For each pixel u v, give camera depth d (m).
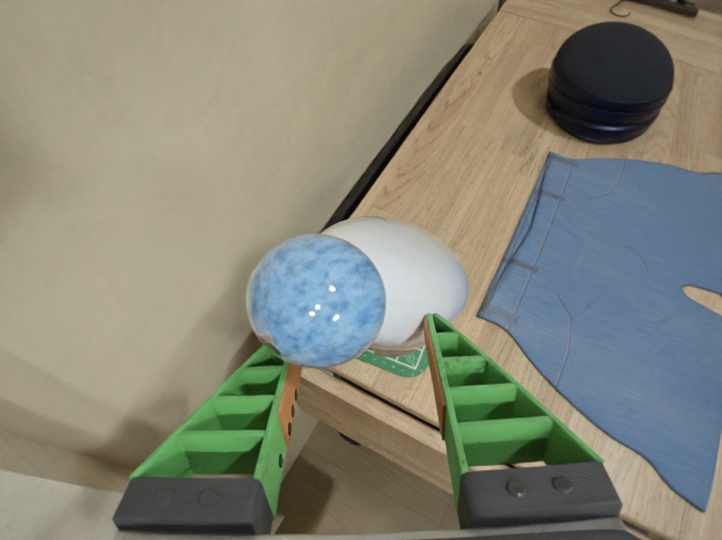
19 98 0.269
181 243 0.480
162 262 0.464
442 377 0.140
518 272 0.580
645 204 0.631
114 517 0.102
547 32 0.901
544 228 0.616
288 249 0.131
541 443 0.124
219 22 0.396
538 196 0.653
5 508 0.290
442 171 0.694
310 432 1.336
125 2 0.306
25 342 0.346
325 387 0.543
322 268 0.125
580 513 0.097
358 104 0.728
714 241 0.589
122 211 0.389
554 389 0.501
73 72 0.295
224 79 0.435
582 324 0.536
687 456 0.443
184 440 0.126
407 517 1.203
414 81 0.917
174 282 0.495
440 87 0.933
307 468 1.291
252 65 0.462
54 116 0.296
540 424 0.120
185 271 0.505
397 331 0.169
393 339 0.173
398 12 0.716
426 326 0.169
